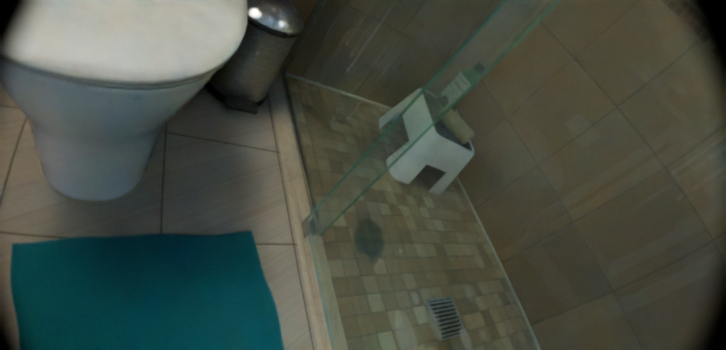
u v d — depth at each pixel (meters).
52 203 0.575
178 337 0.577
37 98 0.314
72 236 0.568
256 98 1.013
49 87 0.302
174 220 0.705
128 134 0.450
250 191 0.860
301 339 0.713
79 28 0.285
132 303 0.565
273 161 0.965
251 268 0.732
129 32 0.318
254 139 0.972
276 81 1.176
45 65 0.255
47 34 0.261
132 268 0.597
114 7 0.324
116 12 0.322
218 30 0.407
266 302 0.707
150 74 0.315
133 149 0.537
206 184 0.799
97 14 0.305
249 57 0.880
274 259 0.788
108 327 0.521
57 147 0.470
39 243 0.519
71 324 0.489
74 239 0.558
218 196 0.799
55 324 0.474
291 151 1.014
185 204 0.740
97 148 0.479
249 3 0.798
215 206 0.780
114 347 0.509
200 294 0.644
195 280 0.653
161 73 0.324
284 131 1.052
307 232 0.849
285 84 1.175
